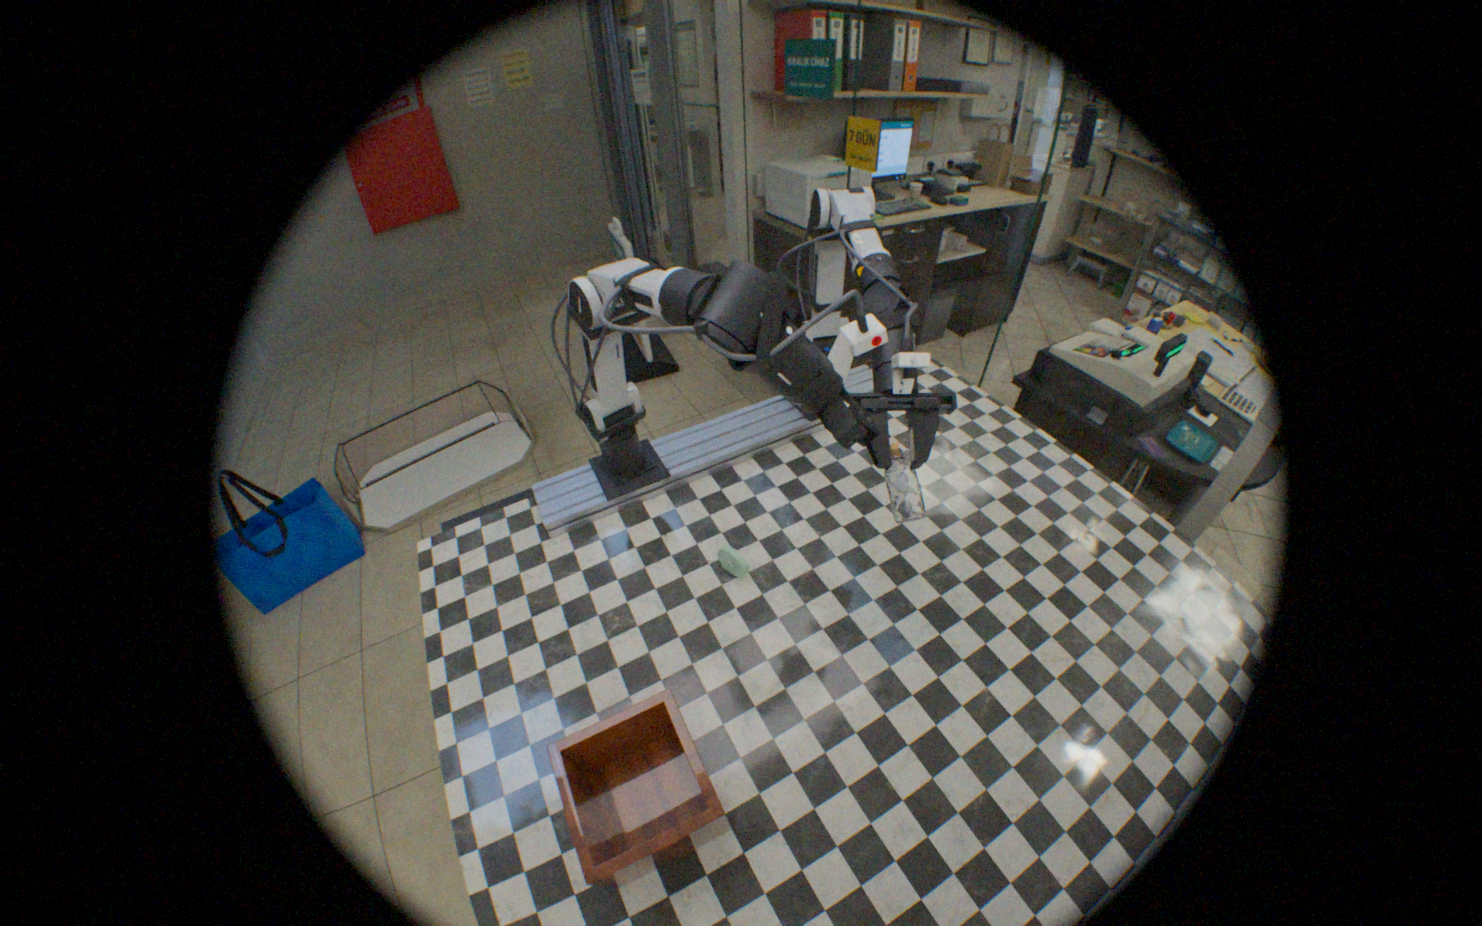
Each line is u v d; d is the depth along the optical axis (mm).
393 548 2008
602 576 804
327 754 1379
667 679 678
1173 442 1218
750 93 1895
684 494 932
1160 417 1296
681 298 424
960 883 488
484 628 739
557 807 561
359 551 1956
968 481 932
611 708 650
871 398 603
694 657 700
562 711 647
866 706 642
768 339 405
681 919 478
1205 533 1909
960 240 2581
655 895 495
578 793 490
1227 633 669
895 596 760
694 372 2893
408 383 2978
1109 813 519
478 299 3868
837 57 1700
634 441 858
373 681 1576
